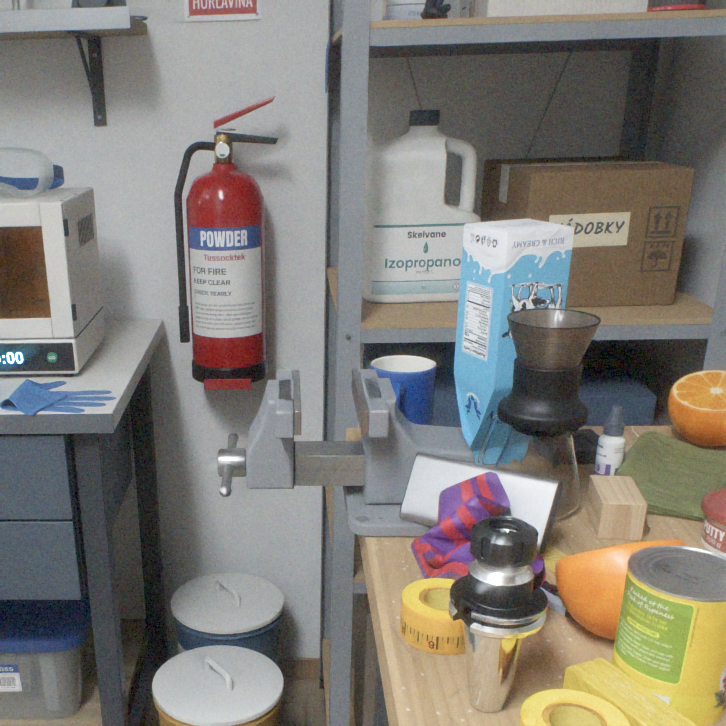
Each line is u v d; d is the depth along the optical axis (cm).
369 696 168.5
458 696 65.8
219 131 175.3
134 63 171.3
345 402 142.3
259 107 163.2
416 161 140.3
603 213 137.6
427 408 110.1
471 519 78.2
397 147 141.3
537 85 169.2
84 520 144.5
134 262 186.1
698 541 87.0
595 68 167.6
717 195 148.5
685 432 107.5
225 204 164.3
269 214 180.9
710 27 119.5
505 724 62.8
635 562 62.5
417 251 145.6
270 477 92.6
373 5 165.4
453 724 62.9
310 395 195.4
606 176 135.5
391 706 67.2
